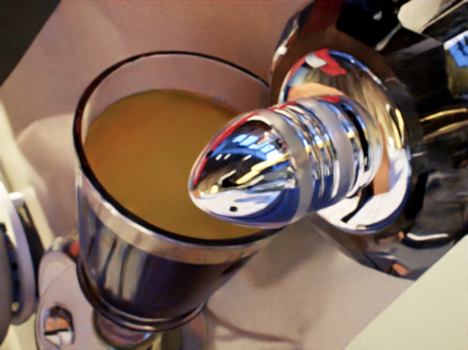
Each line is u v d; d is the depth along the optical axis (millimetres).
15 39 67
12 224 572
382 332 73
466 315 62
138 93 342
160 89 347
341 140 137
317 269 353
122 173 317
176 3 385
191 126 340
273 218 134
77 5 458
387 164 138
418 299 71
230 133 134
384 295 325
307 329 368
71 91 489
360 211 145
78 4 457
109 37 440
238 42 357
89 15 451
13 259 584
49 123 523
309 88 147
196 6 374
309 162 133
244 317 405
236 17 354
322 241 346
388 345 70
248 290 397
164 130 335
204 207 132
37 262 595
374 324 76
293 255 363
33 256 599
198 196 131
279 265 373
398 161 137
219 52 369
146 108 339
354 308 340
